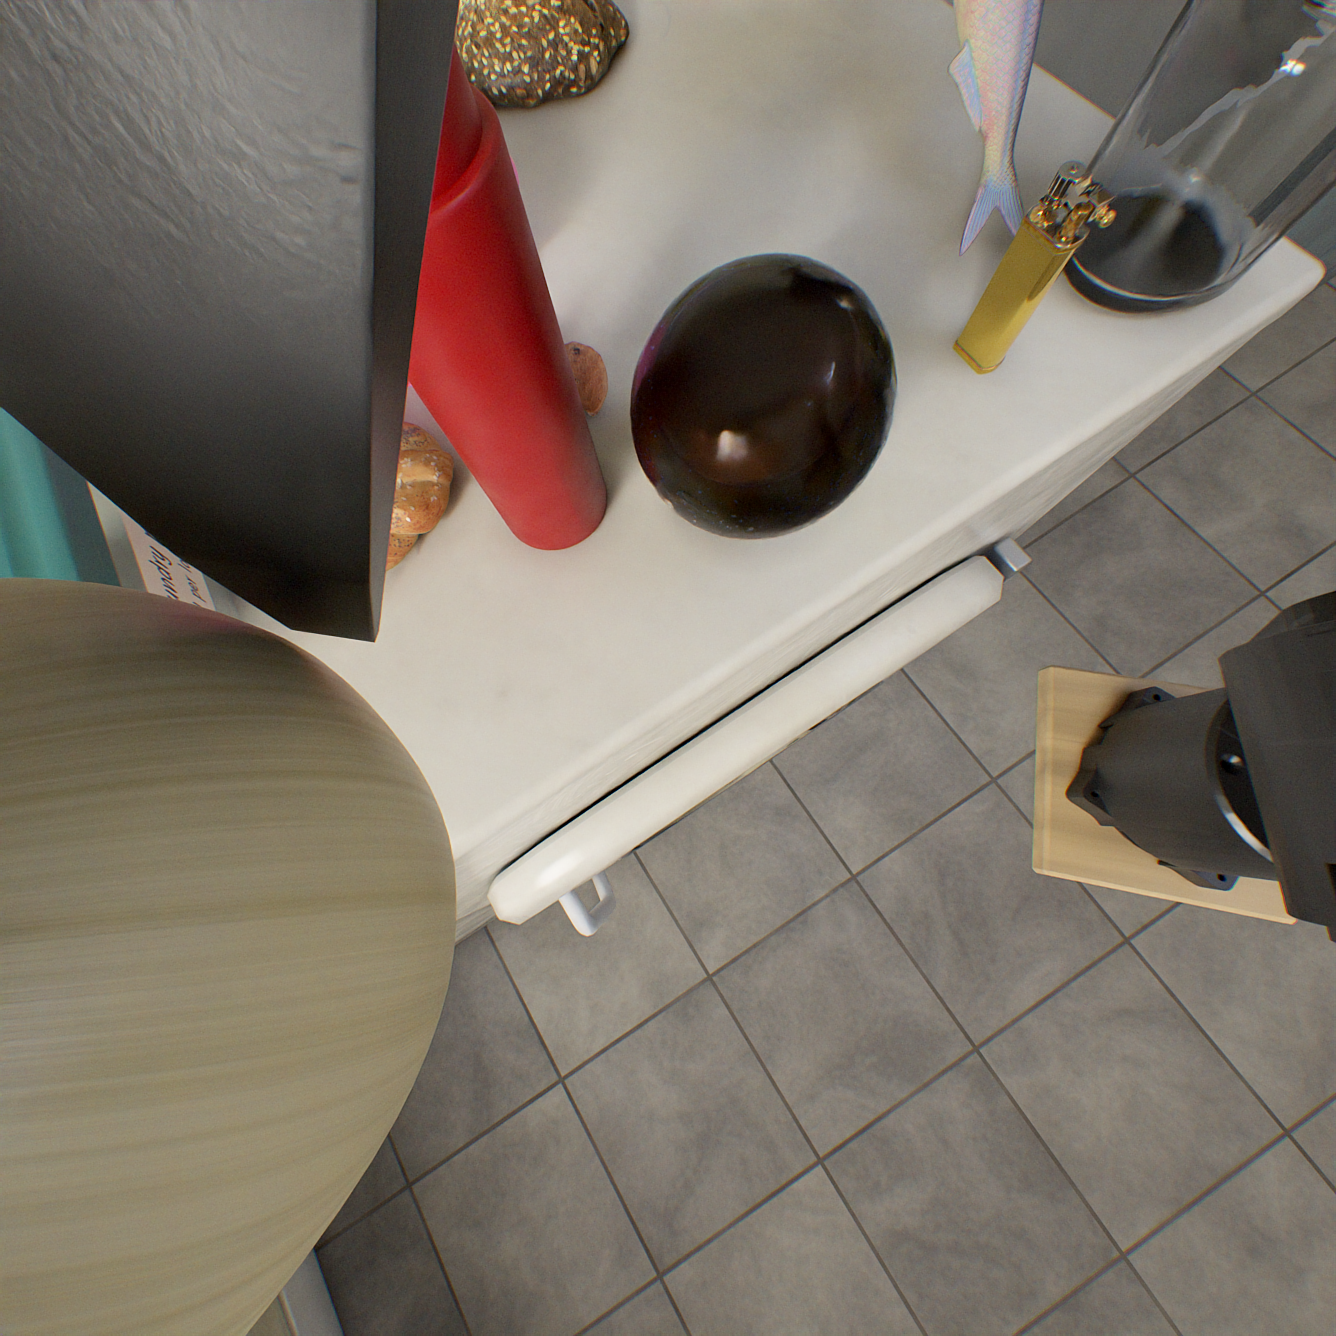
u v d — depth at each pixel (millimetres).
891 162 320
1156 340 273
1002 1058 960
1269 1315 842
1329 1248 853
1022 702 1102
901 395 282
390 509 51
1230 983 950
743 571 268
